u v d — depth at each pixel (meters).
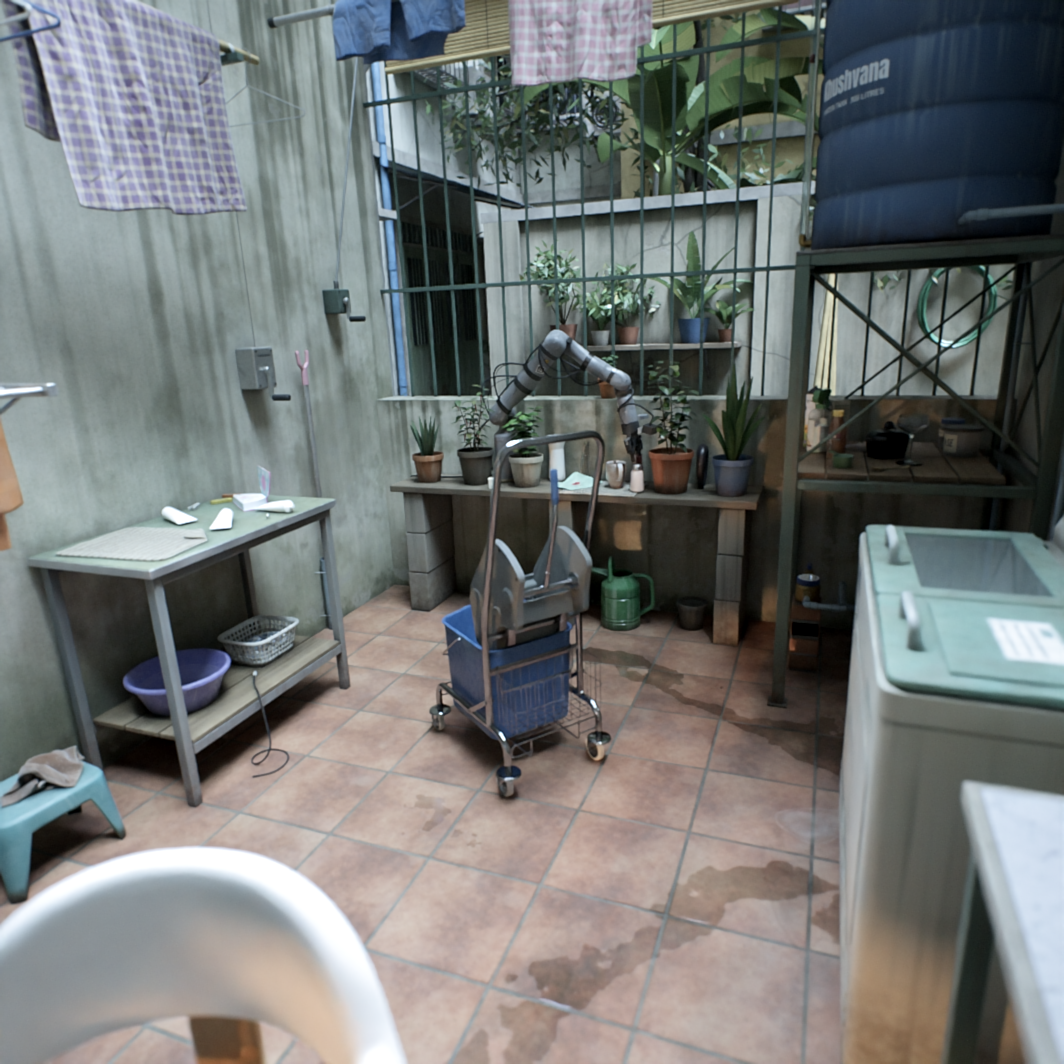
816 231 2.366
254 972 0.806
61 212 2.119
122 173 1.932
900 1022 1.129
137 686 2.298
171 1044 1.433
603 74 2.105
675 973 1.542
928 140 2.012
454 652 2.308
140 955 0.812
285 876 0.783
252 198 2.801
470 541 3.692
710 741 2.369
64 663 2.173
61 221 2.120
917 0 1.949
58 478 2.162
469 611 2.447
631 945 1.614
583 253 3.237
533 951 1.609
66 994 0.795
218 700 2.335
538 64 2.162
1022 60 1.929
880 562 1.445
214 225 2.640
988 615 1.169
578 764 2.277
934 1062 1.127
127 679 2.254
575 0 2.074
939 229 2.056
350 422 3.470
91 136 1.823
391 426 3.672
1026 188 2.028
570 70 2.134
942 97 1.976
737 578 2.959
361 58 3.367
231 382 2.763
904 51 1.994
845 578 3.102
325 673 2.949
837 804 2.045
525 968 1.568
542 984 1.529
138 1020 0.834
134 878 0.793
